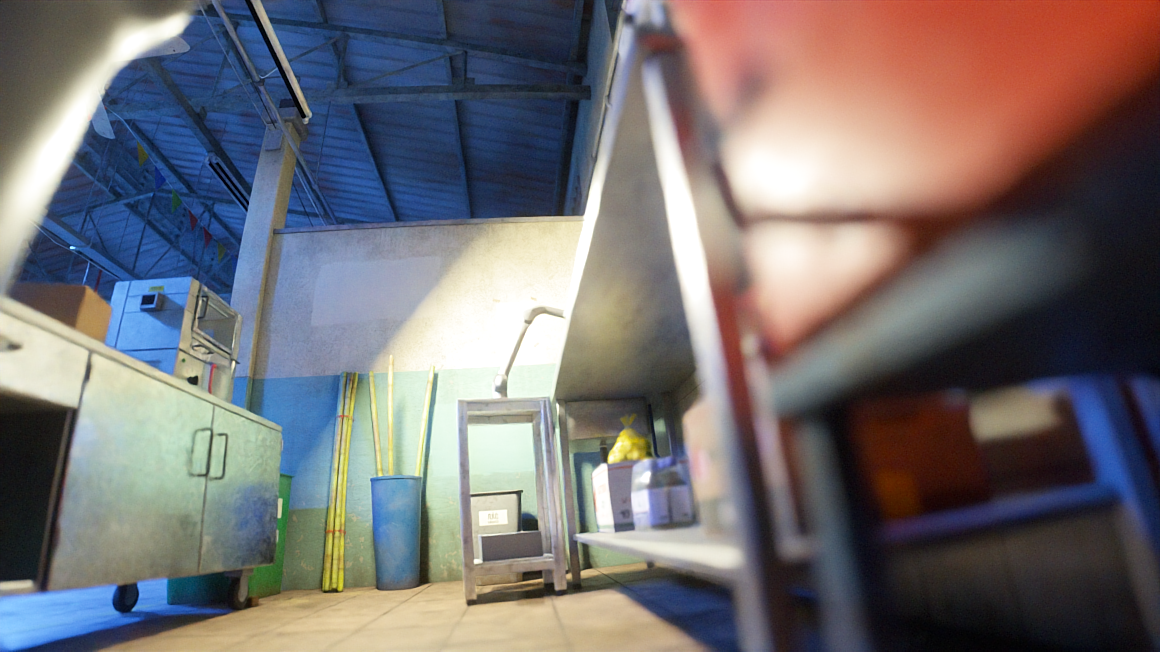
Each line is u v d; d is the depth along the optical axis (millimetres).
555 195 6061
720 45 385
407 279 3293
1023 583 657
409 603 1912
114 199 6784
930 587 840
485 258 3418
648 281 1228
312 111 5336
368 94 3813
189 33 4389
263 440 2032
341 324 3129
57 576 960
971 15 167
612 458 1930
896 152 216
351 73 4735
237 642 1230
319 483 2784
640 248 1073
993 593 707
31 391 941
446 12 4029
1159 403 380
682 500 1427
